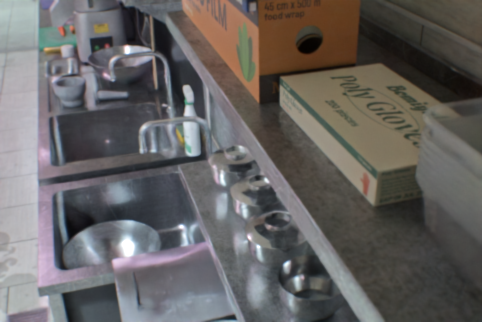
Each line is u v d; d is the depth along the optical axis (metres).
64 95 2.955
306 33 0.763
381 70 0.761
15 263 3.310
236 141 2.051
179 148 2.587
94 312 1.994
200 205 1.195
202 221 1.147
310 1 0.727
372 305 0.446
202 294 1.690
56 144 2.969
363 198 0.572
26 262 3.316
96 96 3.063
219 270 1.040
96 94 3.061
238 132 0.755
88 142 3.032
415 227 0.529
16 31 7.172
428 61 0.836
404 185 0.559
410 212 0.550
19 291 3.108
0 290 3.118
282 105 0.756
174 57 2.996
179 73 2.925
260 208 1.086
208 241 1.104
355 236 0.520
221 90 0.816
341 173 0.614
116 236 2.381
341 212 0.552
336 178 0.606
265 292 0.968
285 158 0.644
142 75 3.262
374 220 0.540
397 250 0.501
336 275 0.503
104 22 3.455
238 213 1.117
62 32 4.002
